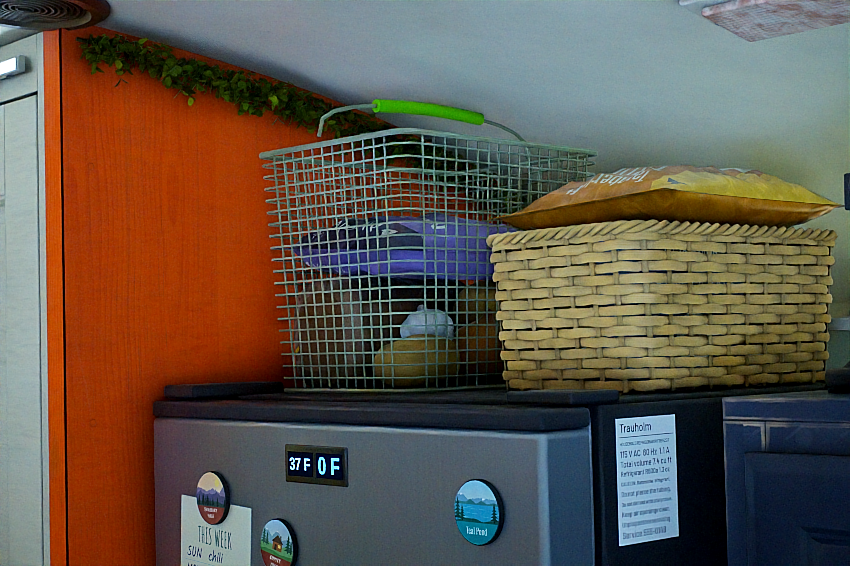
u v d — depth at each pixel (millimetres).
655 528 1180
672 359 1264
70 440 1467
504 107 1650
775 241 1352
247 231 1625
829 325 1458
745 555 1139
